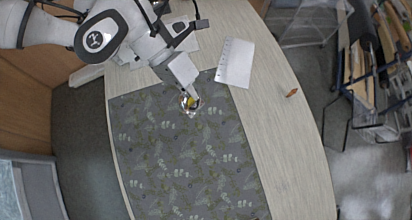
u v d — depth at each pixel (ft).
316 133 1.723
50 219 2.647
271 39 2.084
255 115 1.774
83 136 4.405
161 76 1.235
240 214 1.477
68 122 4.514
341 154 4.356
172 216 1.460
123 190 1.517
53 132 4.382
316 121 4.675
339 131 4.585
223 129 1.724
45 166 3.483
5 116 2.076
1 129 1.768
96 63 0.783
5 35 0.287
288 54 5.354
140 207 1.472
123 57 1.828
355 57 4.765
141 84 1.855
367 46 3.229
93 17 0.646
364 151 4.356
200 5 2.254
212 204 1.508
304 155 1.652
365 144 4.434
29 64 3.016
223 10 2.226
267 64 1.960
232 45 2.017
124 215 3.798
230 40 2.040
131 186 1.533
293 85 1.889
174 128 1.718
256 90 1.855
